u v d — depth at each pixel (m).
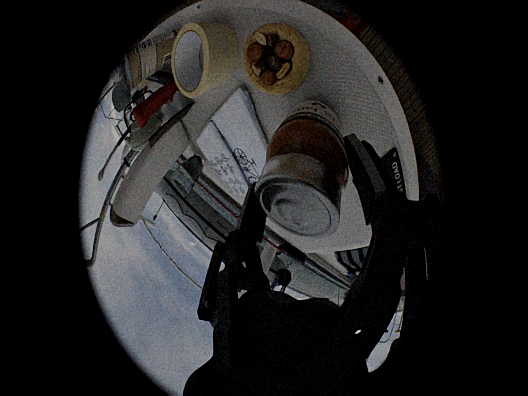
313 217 0.059
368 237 0.162
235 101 0.118
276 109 0.116
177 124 0.197
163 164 0.196
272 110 0.120
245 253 0.070
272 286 0.437
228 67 0.080
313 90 0.078
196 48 0.057
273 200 0.068
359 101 0.054
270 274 1.256
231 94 0.122
